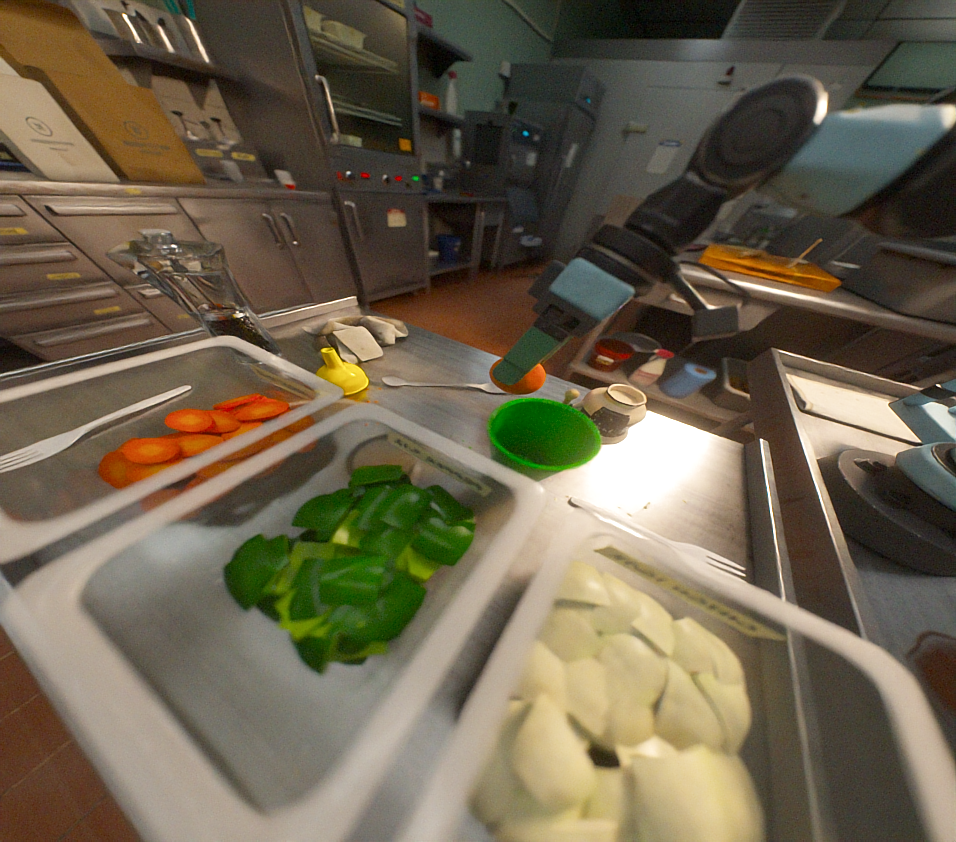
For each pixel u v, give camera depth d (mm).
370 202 1641
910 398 337
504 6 2171
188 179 1143
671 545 228
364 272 1902
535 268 3887
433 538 177
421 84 2056
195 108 1358
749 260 1006
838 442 388
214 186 1178
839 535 242
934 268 743
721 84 2456
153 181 1083
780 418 397
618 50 2581
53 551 181
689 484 288
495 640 173
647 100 2698
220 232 1245
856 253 1171
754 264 944
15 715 567
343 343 373
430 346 440
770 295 869
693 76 2494
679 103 2621
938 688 188
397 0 1198
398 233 1921
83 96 880
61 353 1102
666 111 2692
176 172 1108
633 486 277
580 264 170
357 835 119
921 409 329
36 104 804
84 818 494
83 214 950
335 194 1506
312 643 136
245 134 1488
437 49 1978
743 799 112
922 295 744
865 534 260
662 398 1384
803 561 246
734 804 109
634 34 3611
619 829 104
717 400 1362
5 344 1166
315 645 134
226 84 1326
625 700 127
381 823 121
